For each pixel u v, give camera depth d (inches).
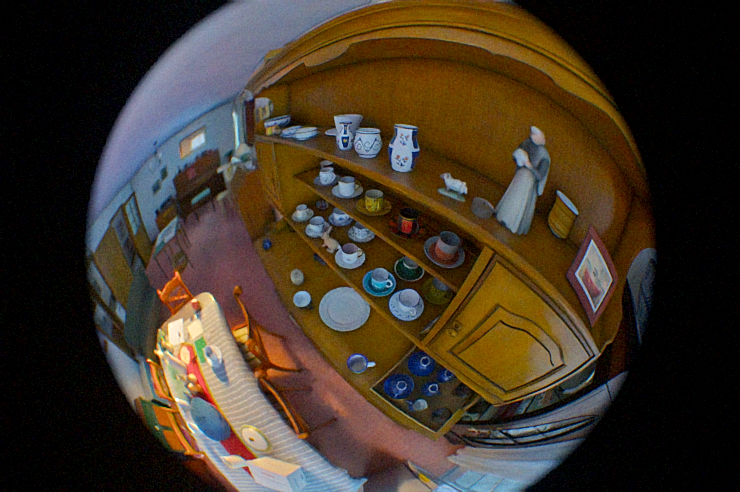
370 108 22.26
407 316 23.96
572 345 5.21
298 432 19.04
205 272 79.38
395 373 31.22
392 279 27.81
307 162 34.25
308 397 48.04
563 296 6.39
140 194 46.65
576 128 3.84
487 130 13.57
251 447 12.11
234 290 38.25
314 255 49.23
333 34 6.47
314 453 16.77
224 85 35.21
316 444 33.38
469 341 15.19
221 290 73.55
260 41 11.52
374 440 37.07
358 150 15.94
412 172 14.59
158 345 18.30
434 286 24.79
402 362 32.93
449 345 17.35
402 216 20.88
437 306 25.41
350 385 48.26
